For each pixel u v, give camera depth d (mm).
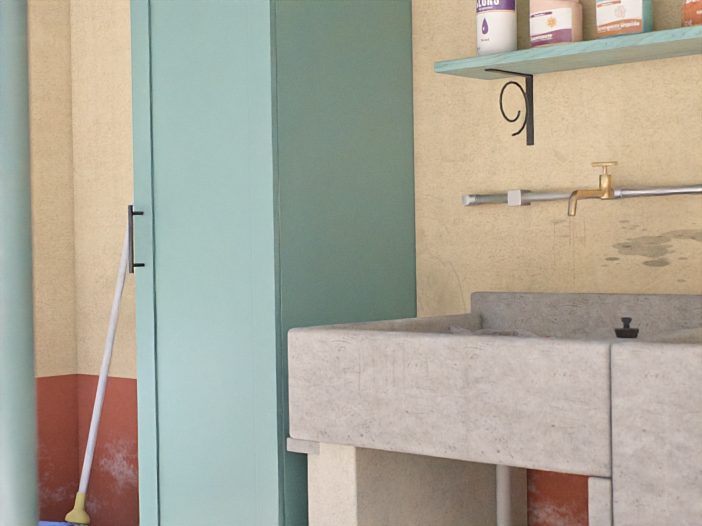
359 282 3065
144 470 3178
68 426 4175
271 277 2861
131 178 3993
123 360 4037
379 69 3124
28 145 1137
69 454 4178
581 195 2700
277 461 2860
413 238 3217
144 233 3161
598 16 2712
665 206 2757
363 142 3078
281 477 2868
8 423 1123
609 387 2088
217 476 3008
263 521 2893
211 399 3017
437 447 2324
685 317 2659
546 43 2792
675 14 2733
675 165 2739
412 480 2674
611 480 2091
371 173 3099
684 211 2727
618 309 2765
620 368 2067
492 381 2238
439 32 3163
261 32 2868
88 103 4135
